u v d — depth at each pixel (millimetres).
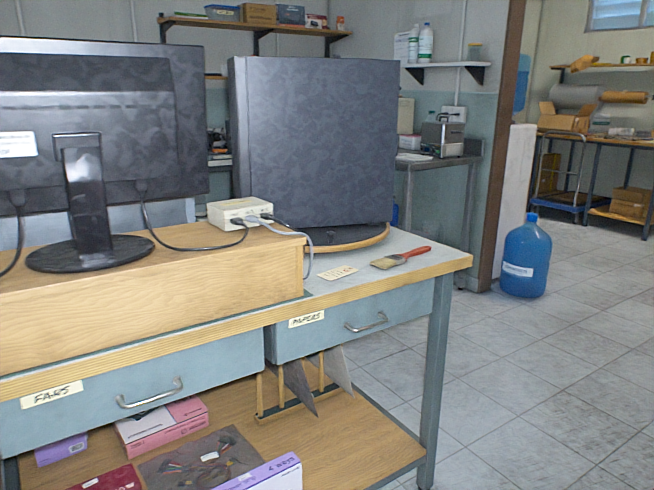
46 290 713
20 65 704
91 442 1446
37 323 722
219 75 3042
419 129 3110
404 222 2551
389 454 1411
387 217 1379
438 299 1287
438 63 2672
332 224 1338
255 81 1167
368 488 1321
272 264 929
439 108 2943
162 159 843
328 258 1215
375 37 3306
